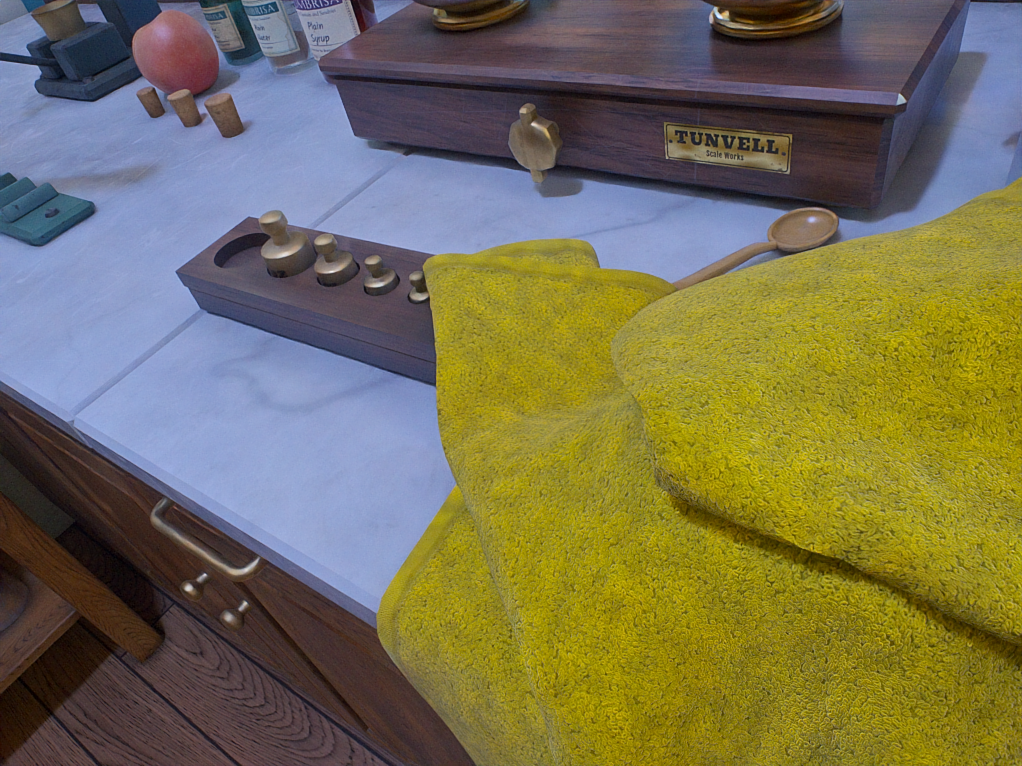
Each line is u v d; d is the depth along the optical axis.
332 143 0.581
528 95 0.434
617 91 0.393
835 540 0.155
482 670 0.238
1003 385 0.170
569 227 0.424
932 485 0.161
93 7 1.192
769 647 0.176
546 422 0.273
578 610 0.198
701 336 0.195
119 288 0.478
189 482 0.333
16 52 1.065
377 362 0.359
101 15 1.131
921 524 0.153
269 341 0.400
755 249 0.354
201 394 0.378
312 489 0.314
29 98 0.864
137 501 0.720
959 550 0.150
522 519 0.224
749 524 0.163
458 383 0.291
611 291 0.323
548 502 0.222
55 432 0.732
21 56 0.778
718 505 0.165
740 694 0.184
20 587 1.260
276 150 0.593
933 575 0.149
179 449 0.350
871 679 0.163
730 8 0.375
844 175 0.358
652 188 0.437
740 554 0.175
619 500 0.203
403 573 0.268
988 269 0.182
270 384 0.373
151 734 1.237
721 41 0.396
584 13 0.471
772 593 0.172
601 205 0.434
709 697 0.187
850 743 0.167
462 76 0.447
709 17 0.412
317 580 0.290
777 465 0.164
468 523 0.280
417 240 0.447
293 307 0.368
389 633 0.260
